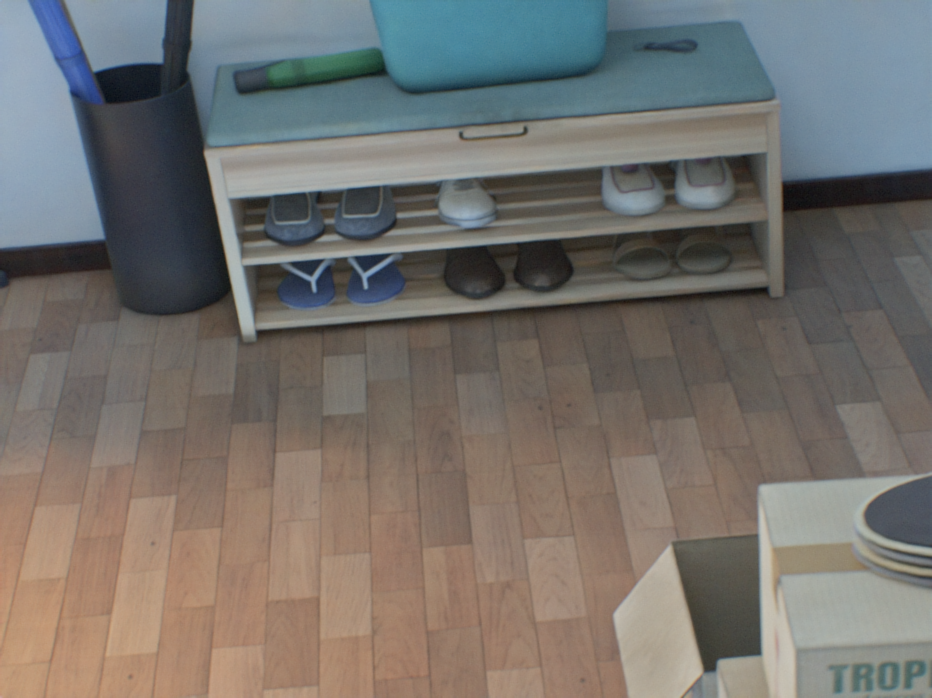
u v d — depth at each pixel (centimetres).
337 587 294.6
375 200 357.3
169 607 293.5
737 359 343.1
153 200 359.1
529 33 339.4
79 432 339.0
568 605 286.5
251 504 315.7
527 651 278.0
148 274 368.3
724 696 219.2
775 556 195.7
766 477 311.0
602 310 362.0
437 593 291.4
